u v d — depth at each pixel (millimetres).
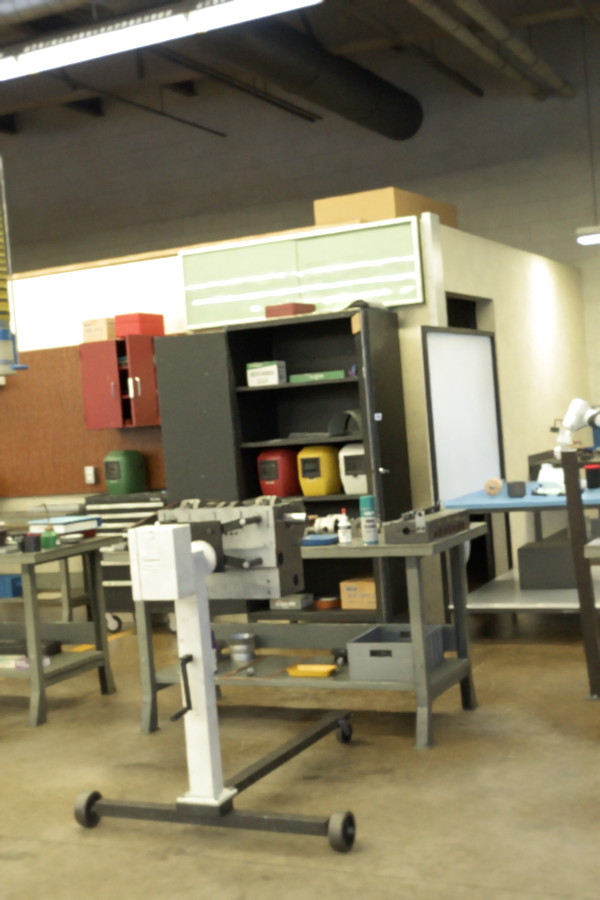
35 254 14180
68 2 7835
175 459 7391
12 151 14228
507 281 9134
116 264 8764
